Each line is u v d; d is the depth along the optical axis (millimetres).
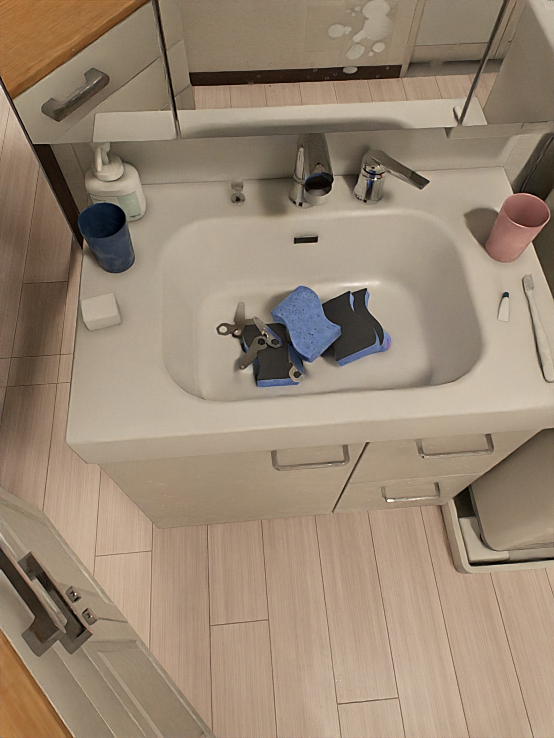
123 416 748
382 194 937
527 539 1188
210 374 944
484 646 1348
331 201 938
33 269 1836
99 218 826
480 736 1265
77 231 1062
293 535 1457
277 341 947
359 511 1397
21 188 1999
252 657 1325
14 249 1872
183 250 920
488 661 1334
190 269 950
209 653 1327
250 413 754
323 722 1269
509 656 1340
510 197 831
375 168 871
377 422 763
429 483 1190
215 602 1378
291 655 1329
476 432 843
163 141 867
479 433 849
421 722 1274
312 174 739
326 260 995
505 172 982
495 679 1317
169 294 881
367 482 1137
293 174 900
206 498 1133
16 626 702
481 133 797
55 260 1855
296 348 907
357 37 606
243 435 762
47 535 1284
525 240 829
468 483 1221
